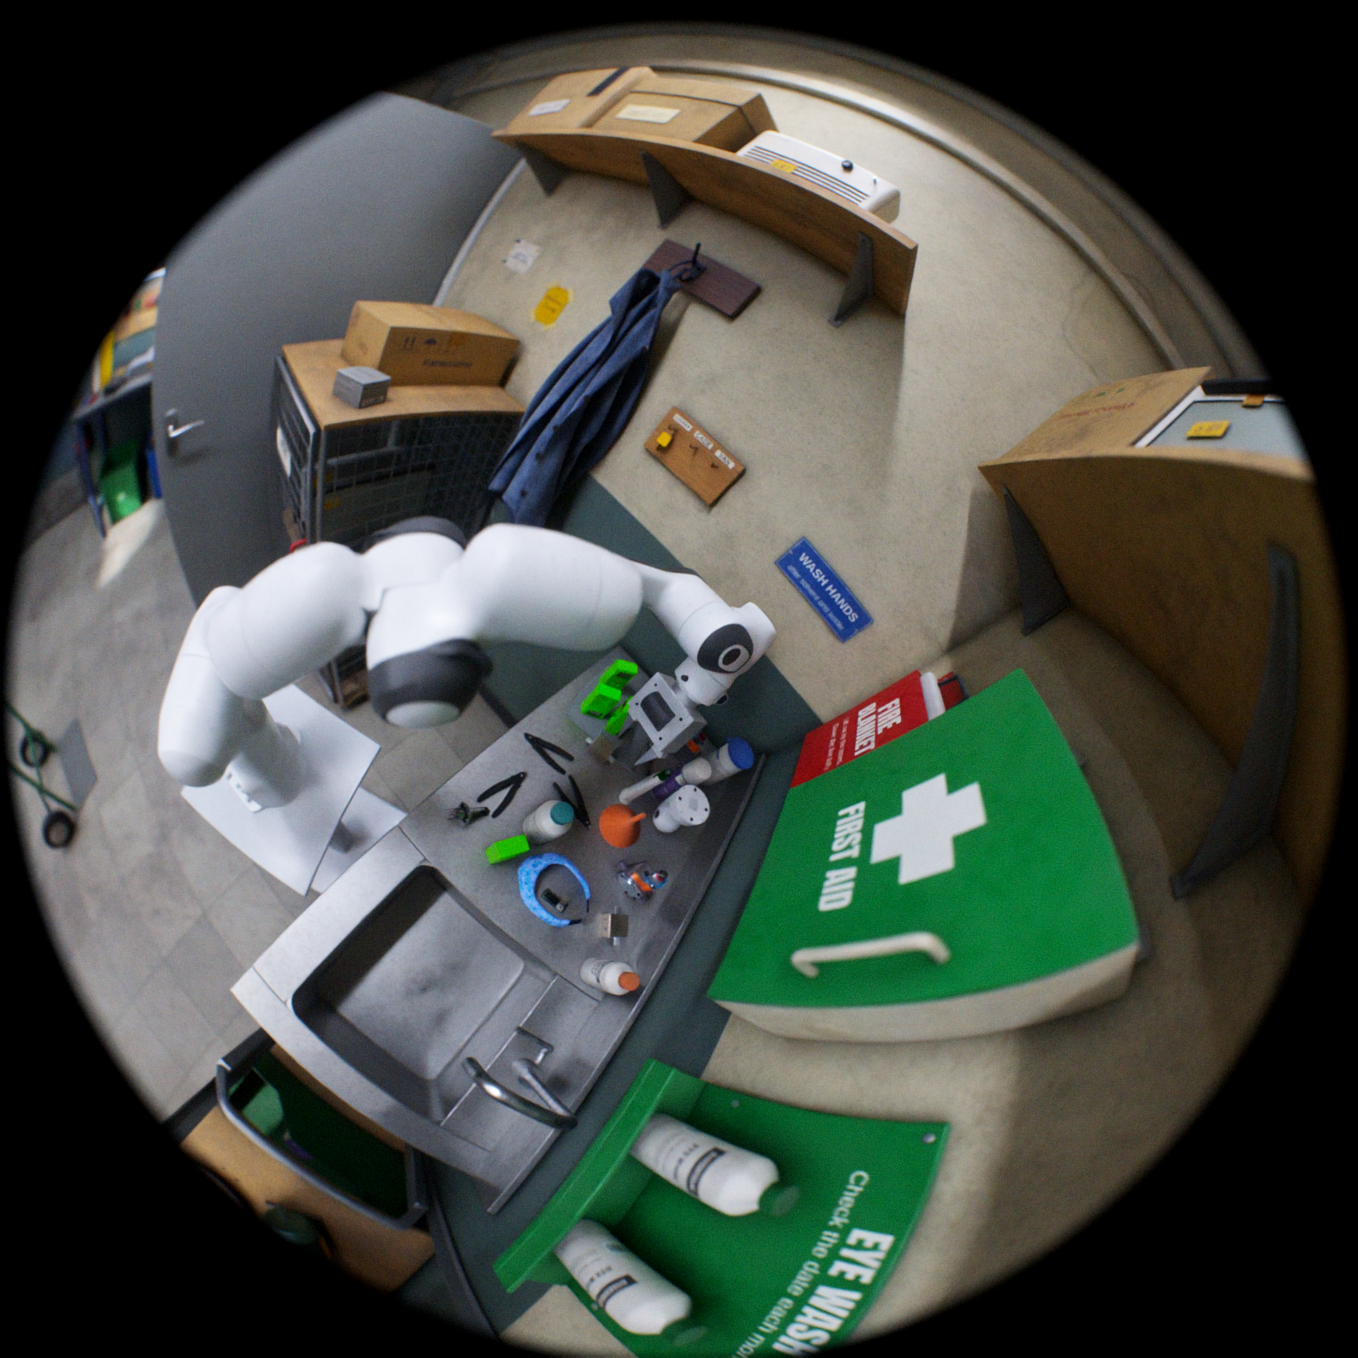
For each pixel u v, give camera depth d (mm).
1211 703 98
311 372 371
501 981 613
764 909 354
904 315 387
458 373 633
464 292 639
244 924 538
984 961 142
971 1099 114
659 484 806
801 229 298
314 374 376
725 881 701
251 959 491
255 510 703
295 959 284
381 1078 271
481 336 575
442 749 1407
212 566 628
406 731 1334
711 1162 144
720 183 244
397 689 244
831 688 879
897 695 649
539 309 633
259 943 548
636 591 367
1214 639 80
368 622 258
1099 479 159
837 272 383
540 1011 493
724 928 573
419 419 984
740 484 732
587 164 263
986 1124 84
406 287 533
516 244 505
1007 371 350
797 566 766
